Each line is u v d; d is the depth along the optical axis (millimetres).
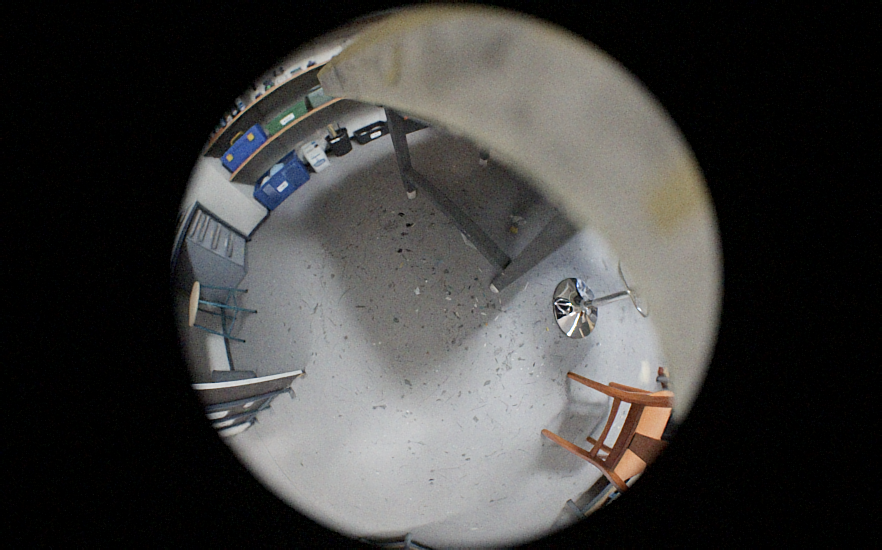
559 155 60
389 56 65
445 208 669
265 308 745
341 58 88
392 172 1104
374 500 373
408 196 977
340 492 360
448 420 605
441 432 582
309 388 614
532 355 703
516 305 784
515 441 552
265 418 477
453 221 682
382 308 775
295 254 877
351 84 145
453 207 672
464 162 1143
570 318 727
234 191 559
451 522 317
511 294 803
